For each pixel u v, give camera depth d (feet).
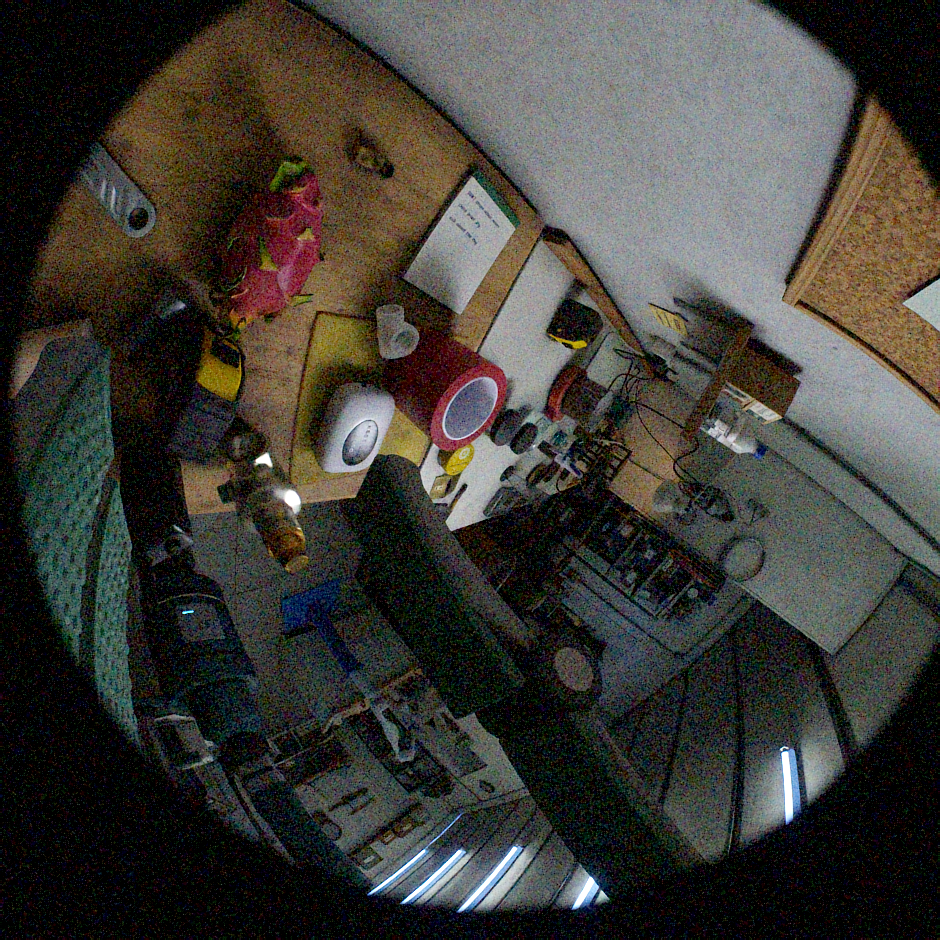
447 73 0.582
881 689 1.592
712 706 5.243
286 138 0.535
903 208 0.205
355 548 6.794
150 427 0.623
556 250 1.603
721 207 0.639
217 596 2.189
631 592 9.499
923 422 0.589
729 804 2.201
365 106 0.611
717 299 1.186
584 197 1.028
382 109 0.647
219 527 3.813
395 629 6.497
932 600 1.620
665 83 0.368
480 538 5.020
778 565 3.984
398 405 1.237
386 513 0.263
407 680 7.395
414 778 10.615
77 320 0.329
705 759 3.757
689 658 8.138
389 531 0.258
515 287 1.626
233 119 0.410
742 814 1.809
